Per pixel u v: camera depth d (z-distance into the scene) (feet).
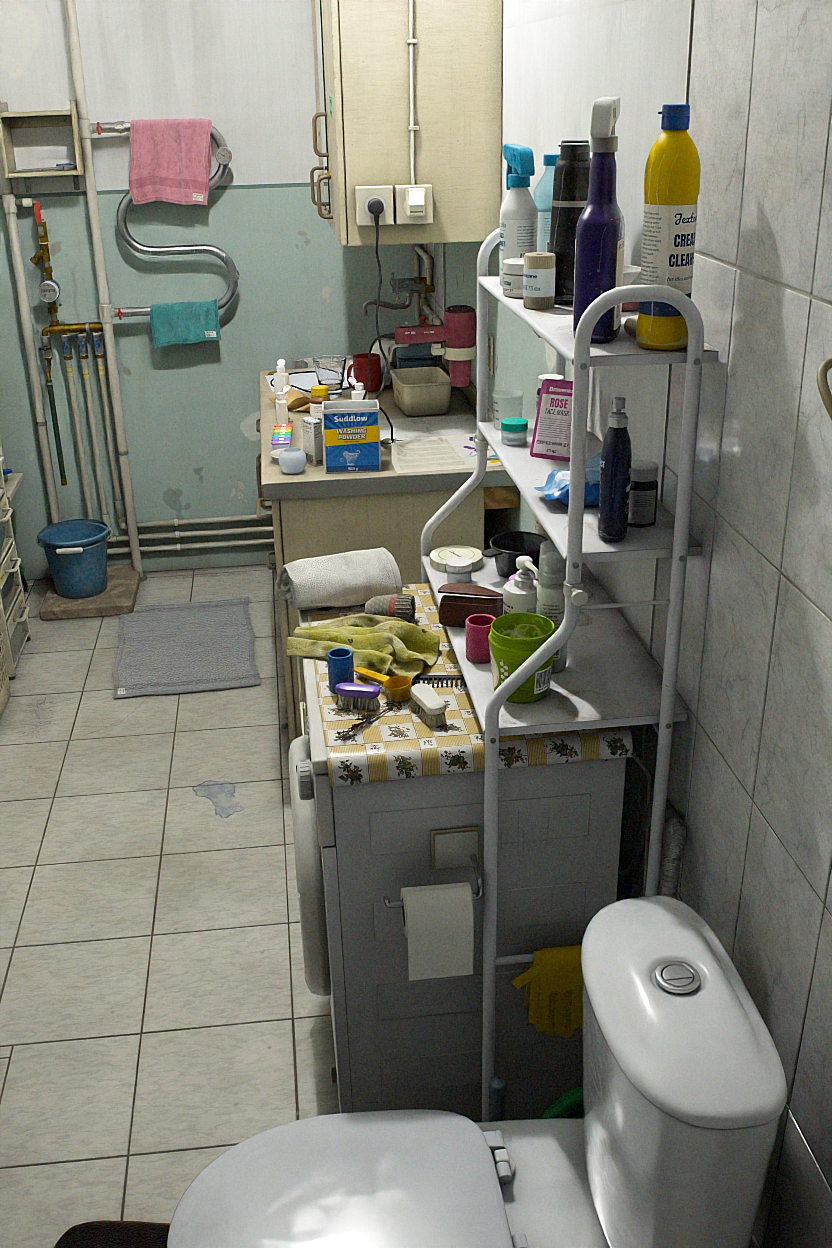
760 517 4.438
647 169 4.442
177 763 10.681
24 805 10.089
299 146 13.010
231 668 12.334
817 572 3.988
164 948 8.387
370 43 8.339
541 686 5.451
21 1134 6.877
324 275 13.638
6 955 8.333
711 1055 4.033
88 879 9.132
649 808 5.873
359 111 8.524
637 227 5.734
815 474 3.947
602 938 4.655
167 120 12.457
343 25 8.266
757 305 4.311
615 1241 4.585
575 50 6.573
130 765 10.663
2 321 13.378
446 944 5.462
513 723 5.307
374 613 6.548
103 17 12.206
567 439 6.126
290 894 8.931
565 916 5.938
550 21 7.069
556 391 6.157
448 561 6.762
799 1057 4.401
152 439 14.186
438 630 6.590
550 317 5.361
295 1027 7.662
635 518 5.208
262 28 12.454
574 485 4.769
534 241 6.064
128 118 12.657
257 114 12.813
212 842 9.561
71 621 13.549
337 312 13.837
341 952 5.854
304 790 5.596
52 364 13.657
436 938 5.438
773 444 4.270
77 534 14.138
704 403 4.930
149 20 12.277
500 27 8.402
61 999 7.921
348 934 5.814
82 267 13.247
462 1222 4.720
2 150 12.194
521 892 5.836
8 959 8.295
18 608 12.576
